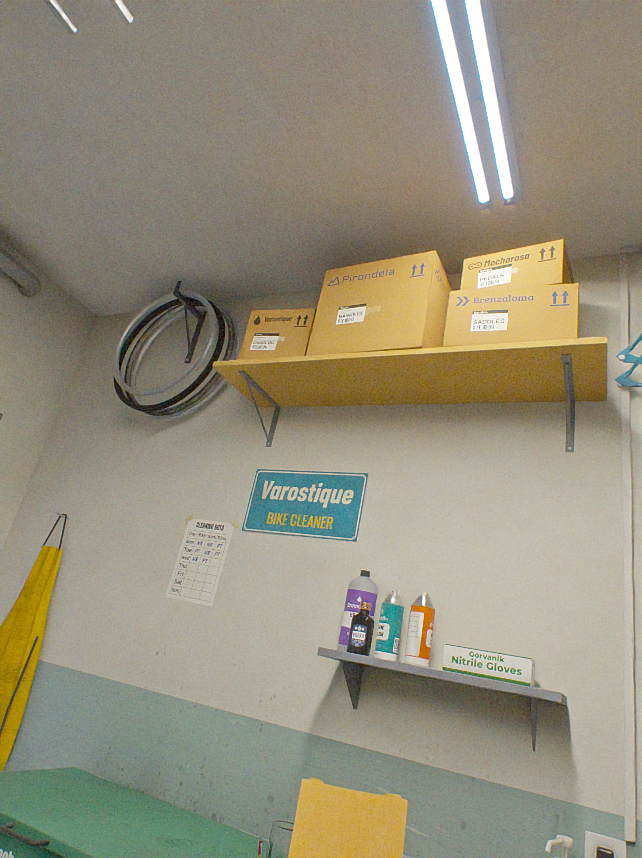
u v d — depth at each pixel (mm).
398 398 1961
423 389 1869
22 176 2126
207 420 2350
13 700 2081
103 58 1616
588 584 1523
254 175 1907
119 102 1742
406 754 1524
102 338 2894
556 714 1426
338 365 1832
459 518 1744
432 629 1533
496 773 1424
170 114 1748
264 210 2048
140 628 2044
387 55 1455
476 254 2045
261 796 1628
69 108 1799
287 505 2011
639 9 1251
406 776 1501
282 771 1634
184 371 2536
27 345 2633
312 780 1074
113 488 2402
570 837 1311
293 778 1614
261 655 1813
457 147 1661
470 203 1840
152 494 2298
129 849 1258
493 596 1607
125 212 2202
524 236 1923
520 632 1540
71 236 2407
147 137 1846
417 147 1687
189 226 2205
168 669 1926
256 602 1901
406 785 1492
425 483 1839
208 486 2198
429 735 1522
